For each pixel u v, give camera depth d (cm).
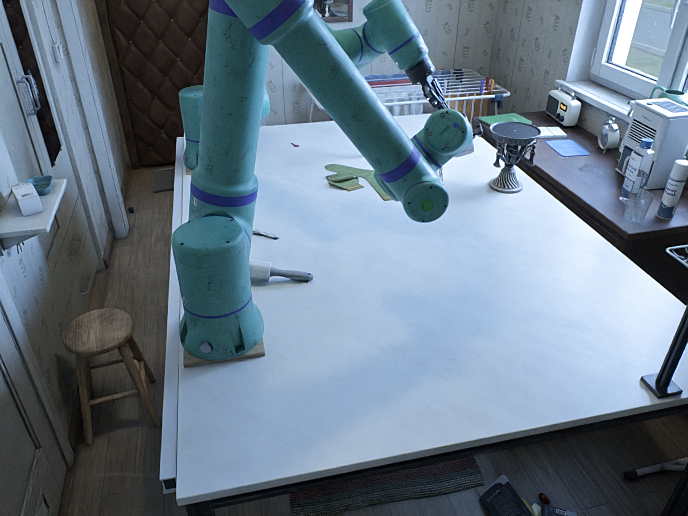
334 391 121.8
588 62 276.6
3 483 155.6
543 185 231.4
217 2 108.3
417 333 138.1
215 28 110.8
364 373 126.4
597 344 134.9
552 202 197.7
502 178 204.6
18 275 184.2
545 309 146.3
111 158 329.4
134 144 425.6
